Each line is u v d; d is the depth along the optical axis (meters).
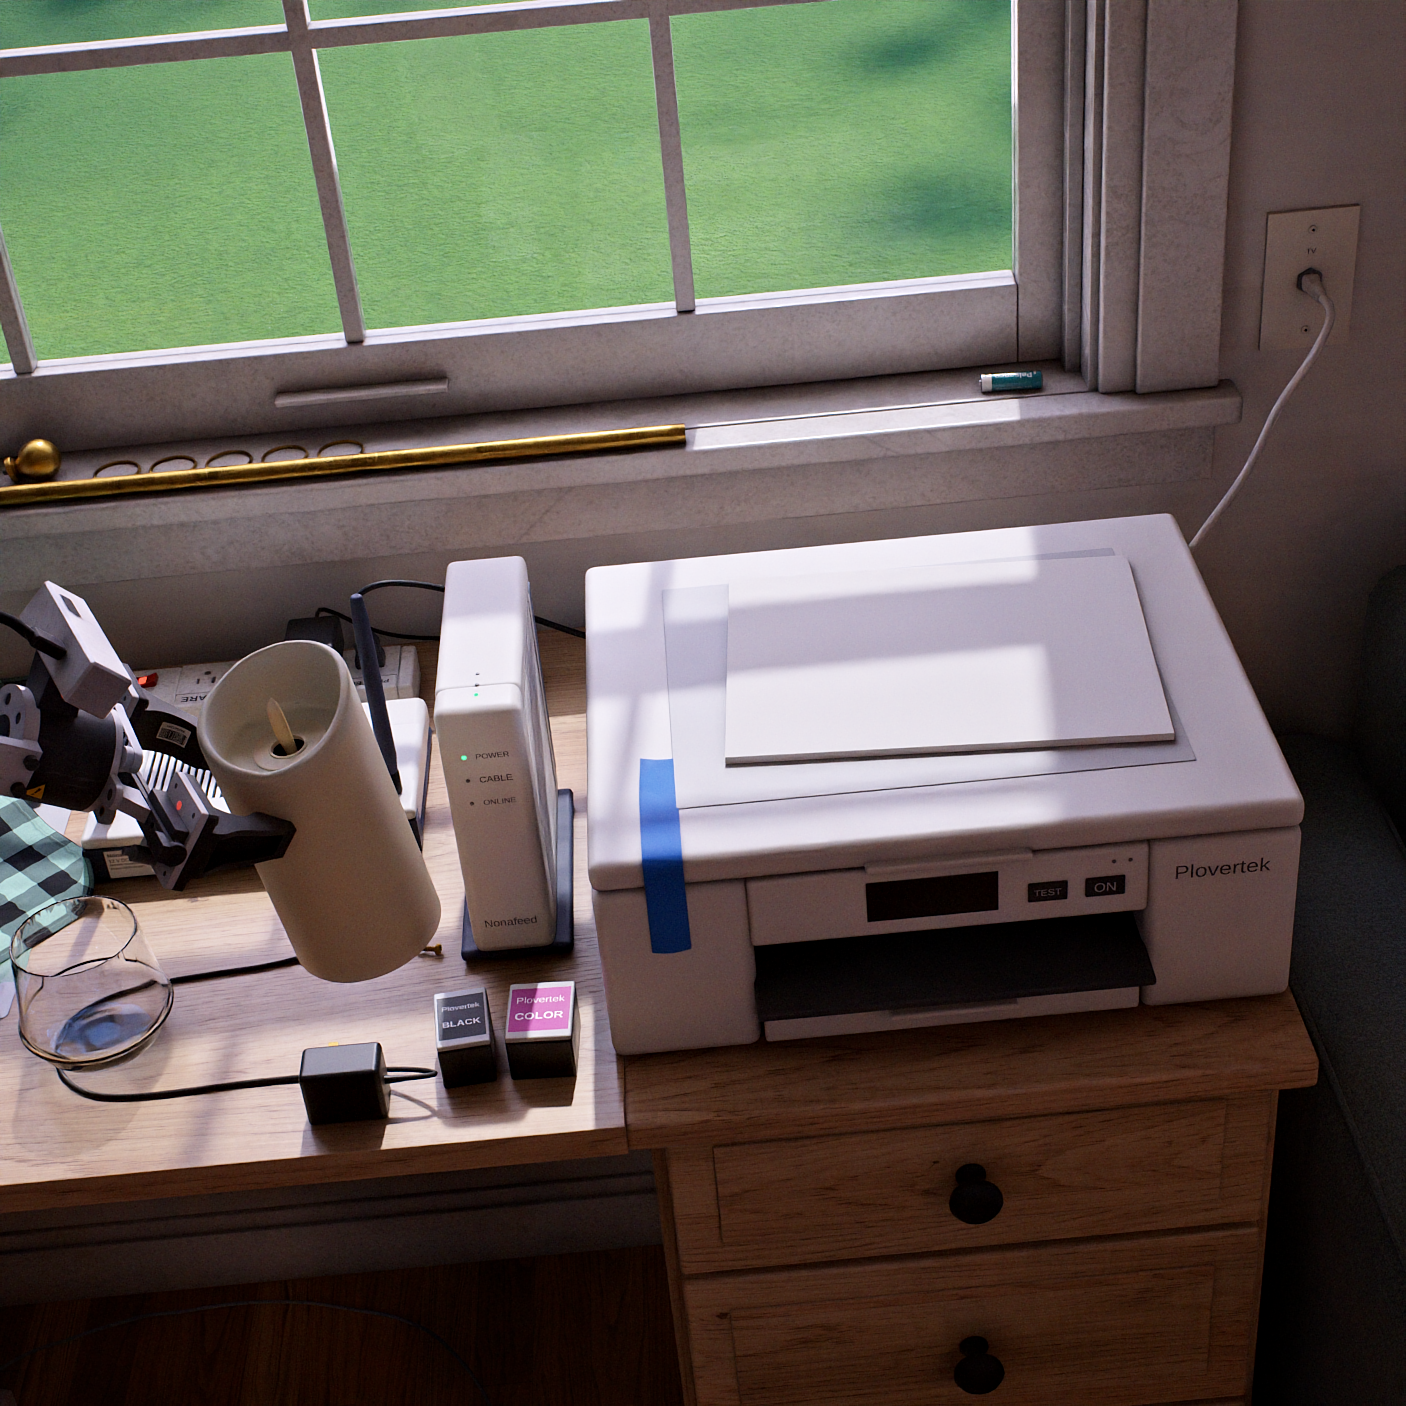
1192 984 1.397
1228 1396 1.582
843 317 1.794
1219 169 1.664
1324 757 1.871
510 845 1.440
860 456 1.758
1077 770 1.362
